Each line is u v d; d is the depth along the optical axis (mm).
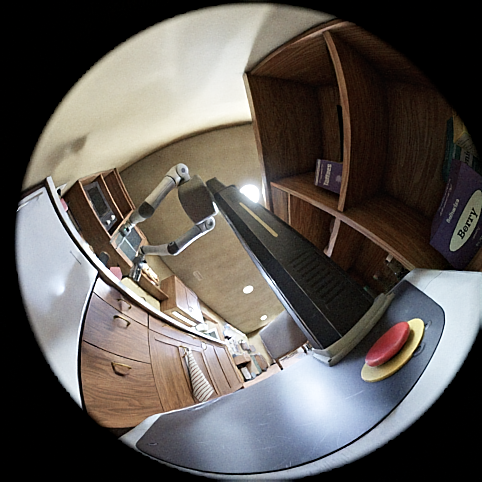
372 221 281
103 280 398
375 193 397
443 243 86
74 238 233
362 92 117
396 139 223
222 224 2571
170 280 1903
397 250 194
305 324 159
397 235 223
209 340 1386
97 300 303
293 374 157
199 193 708
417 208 271
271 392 106
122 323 400
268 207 714
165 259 2366
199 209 761
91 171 407
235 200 439
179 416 52
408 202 306
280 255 230
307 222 673
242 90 432
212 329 3786
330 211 363
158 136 769
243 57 146
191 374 605
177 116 544
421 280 56
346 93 120
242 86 381
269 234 275
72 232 219
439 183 129
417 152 167
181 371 584
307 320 158
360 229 284
